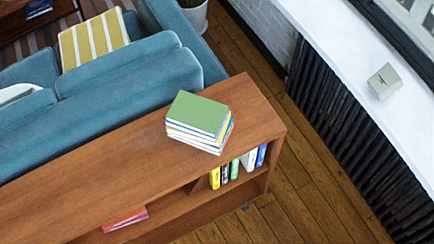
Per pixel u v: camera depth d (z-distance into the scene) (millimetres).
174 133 1231
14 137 1181
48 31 2465
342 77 1380
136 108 1328
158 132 1296
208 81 1553
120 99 1279
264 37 2309
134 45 1338
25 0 2046
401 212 1510
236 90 1397
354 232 1881
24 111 1193
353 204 1958
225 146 1283
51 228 1102
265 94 2273
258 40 2366
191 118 1181
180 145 1277
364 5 1499
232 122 1297
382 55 1424
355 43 1445
